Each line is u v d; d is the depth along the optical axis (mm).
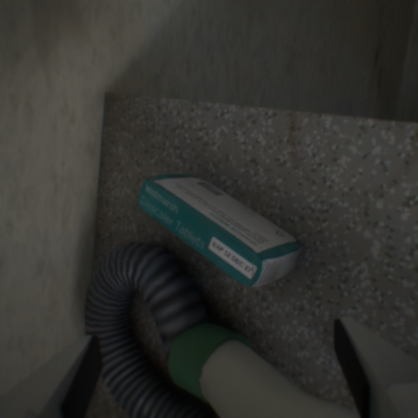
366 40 754
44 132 314
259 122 274
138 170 332
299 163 261
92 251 368
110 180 349
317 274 260
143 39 369
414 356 234
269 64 529
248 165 280
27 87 298
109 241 355
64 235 343
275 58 537
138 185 333
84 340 150
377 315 243
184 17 402
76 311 366
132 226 340
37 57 299
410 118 994
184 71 415
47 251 334
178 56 405
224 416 224
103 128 349
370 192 240
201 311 287
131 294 323
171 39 394
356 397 129
